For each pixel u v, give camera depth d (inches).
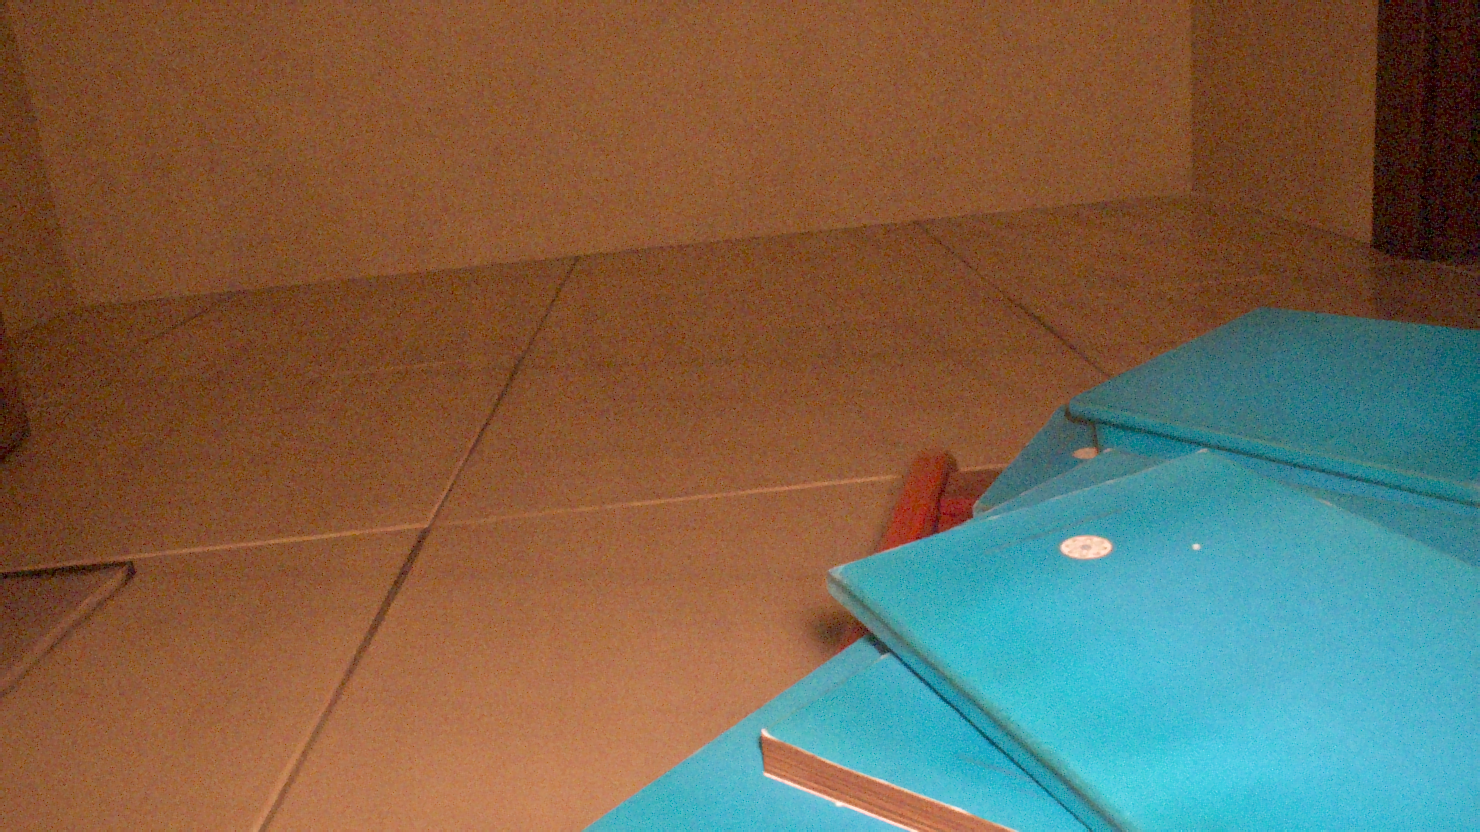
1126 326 43.03
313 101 68.16
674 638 23.61
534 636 24.29
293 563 29.28
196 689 23.52
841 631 23.21
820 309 50.55
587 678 22.42
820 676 12.02
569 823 18.20
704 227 70.56
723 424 36.59
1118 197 70.93
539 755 20.08
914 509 19.84
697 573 26.43
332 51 67.55
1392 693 9.26
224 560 29.92
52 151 68.35
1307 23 55.65
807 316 49.53
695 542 28.11
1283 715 9.18
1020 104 69.47
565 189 69.78
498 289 62.72
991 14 68.22
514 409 40.50
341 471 35.84
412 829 18.45
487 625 24.98
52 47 67.02
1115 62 69.08
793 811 9.89
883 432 34.37
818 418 36.22
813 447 33.73
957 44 68.55
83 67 67.33
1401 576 10.68
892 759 9.88
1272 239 55.37
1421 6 46.15
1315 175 56.38
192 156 68.66
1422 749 8.66
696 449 34.58
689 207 70.26
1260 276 48.43
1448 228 47.54
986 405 35.82
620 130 69.09
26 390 50.62
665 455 34.34
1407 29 46.88
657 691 21.71
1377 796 8.30
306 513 32.59
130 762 21.14
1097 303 46.81
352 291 66.58
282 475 36.03
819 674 12.06
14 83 66.22
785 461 32.85
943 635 10.83
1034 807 9.15
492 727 21.08
